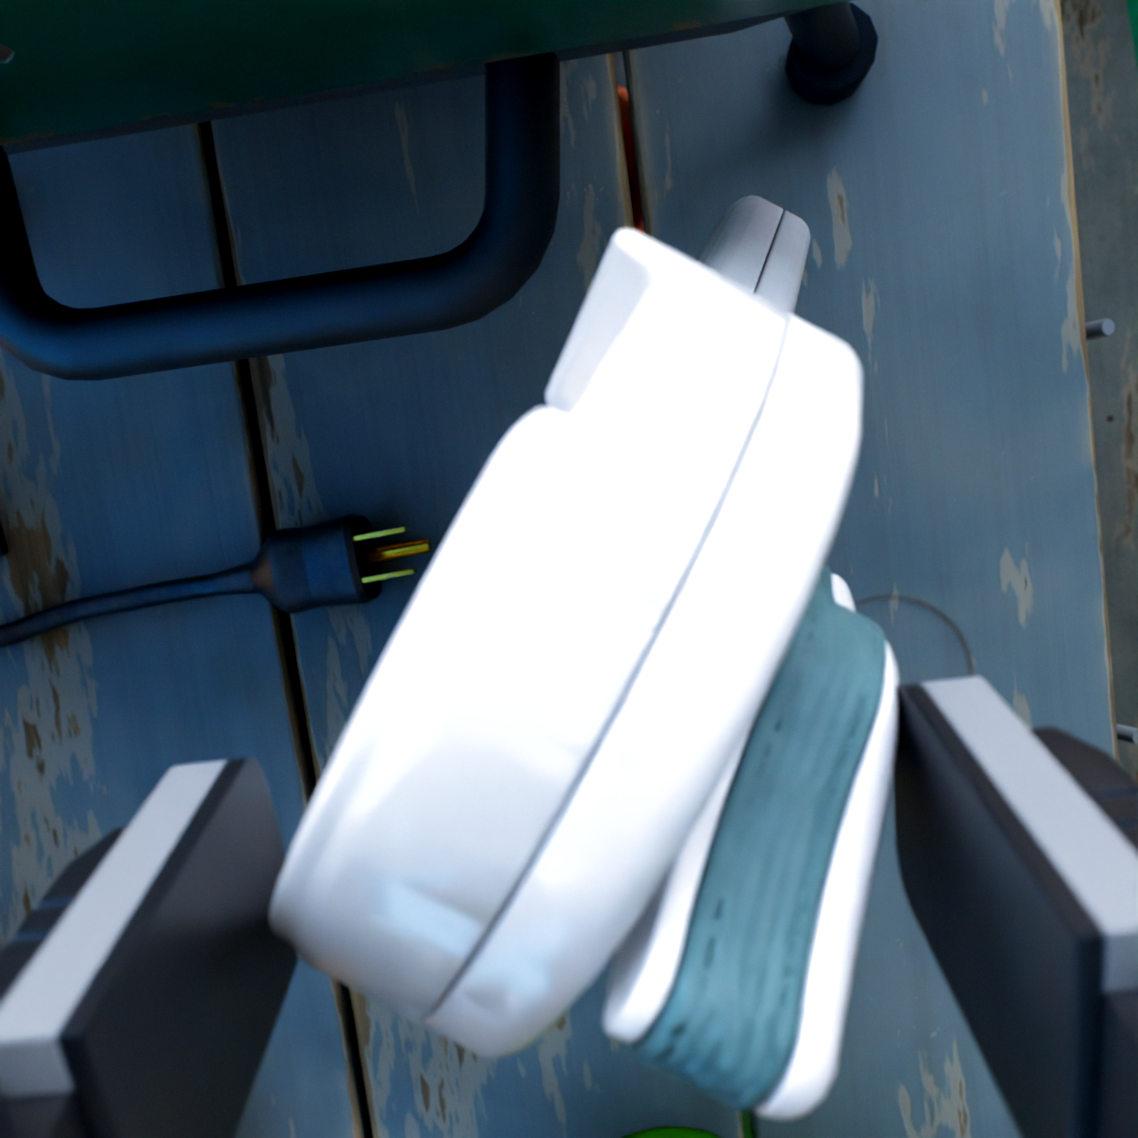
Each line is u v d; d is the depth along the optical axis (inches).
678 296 3.28
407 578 13.86
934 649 13.44
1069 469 13.05
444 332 13.45
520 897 2.79
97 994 2.63
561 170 13.11
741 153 12.93
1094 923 2.41
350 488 13.78
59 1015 2.58
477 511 2.73
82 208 13.64
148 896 3.01
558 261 13.24
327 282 7.95
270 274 13.54
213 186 13.65
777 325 3.47
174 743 14.39
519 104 7.75
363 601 13.10
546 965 2.87
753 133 12.89
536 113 7.78
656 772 2.68
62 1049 2.52
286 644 14.25
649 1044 2.86
